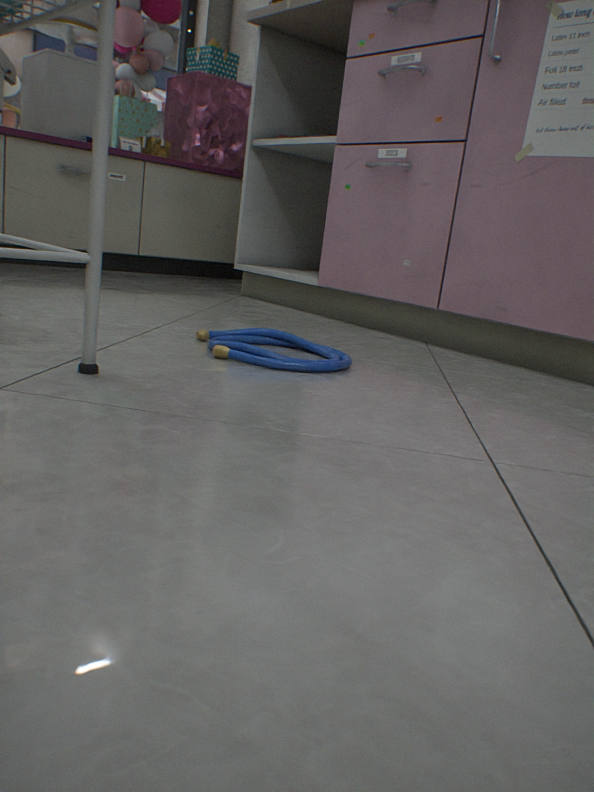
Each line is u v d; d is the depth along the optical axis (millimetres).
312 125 2389
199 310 1820
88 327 945
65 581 421
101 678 338
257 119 2244
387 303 1861
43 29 2528
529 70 1435
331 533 539
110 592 415
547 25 1399
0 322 1270
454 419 968
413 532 561
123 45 2874
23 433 679
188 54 2881
